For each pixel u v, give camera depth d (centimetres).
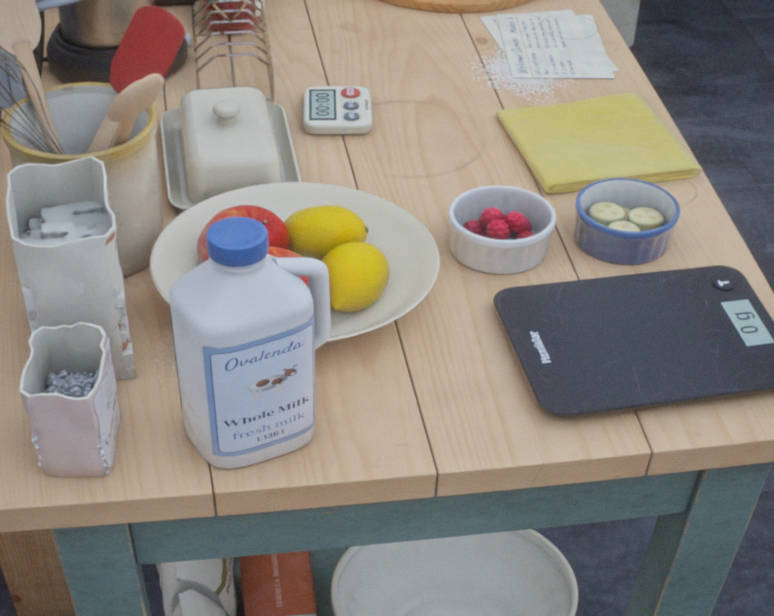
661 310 127.5
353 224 128.8
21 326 126.6
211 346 103.7
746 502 130.9
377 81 157.4
